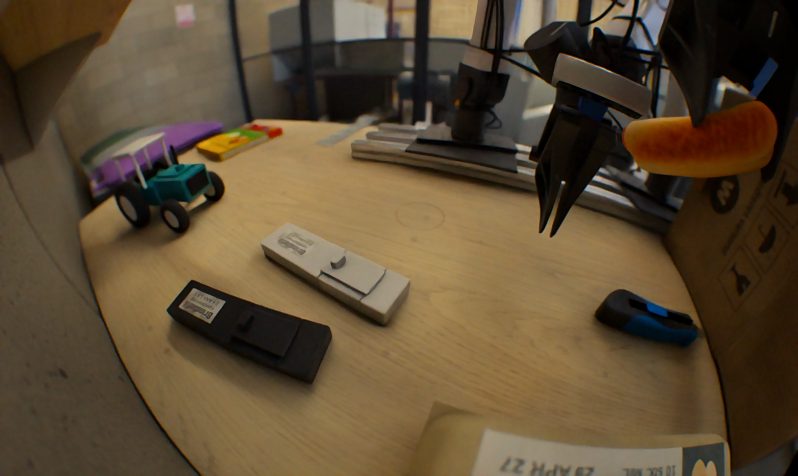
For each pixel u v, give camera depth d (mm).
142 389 143
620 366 163
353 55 2243
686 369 136
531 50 204
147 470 65
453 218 339
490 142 452
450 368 185
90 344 117
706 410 91
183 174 296
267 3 2348
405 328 214
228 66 2366
